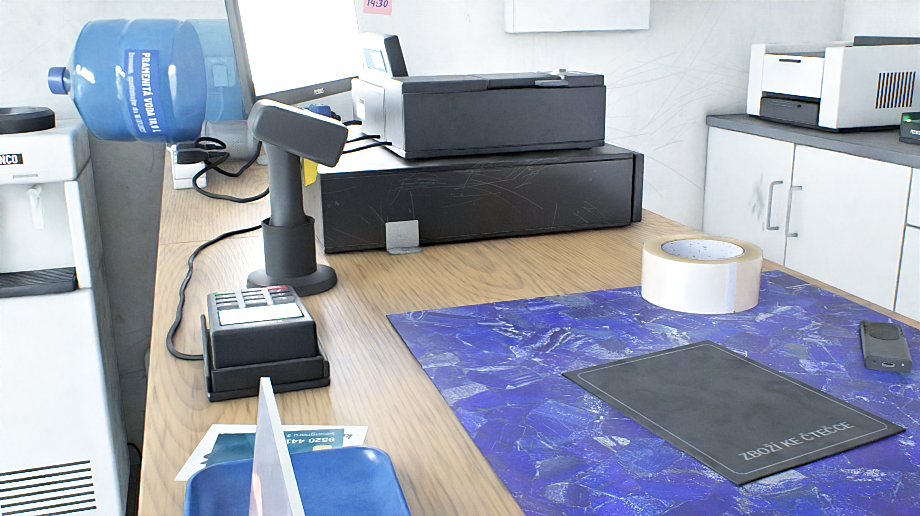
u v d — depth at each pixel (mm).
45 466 2008
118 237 2265
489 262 1003
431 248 1066
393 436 595
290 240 892
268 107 847
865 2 2642
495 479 539
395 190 1043
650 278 847
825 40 2737
